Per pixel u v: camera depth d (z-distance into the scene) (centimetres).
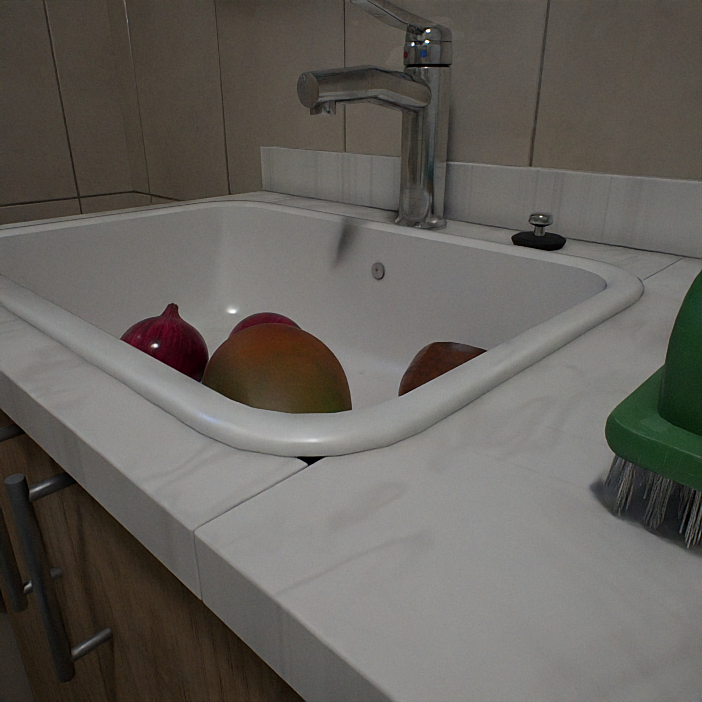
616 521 18.4
